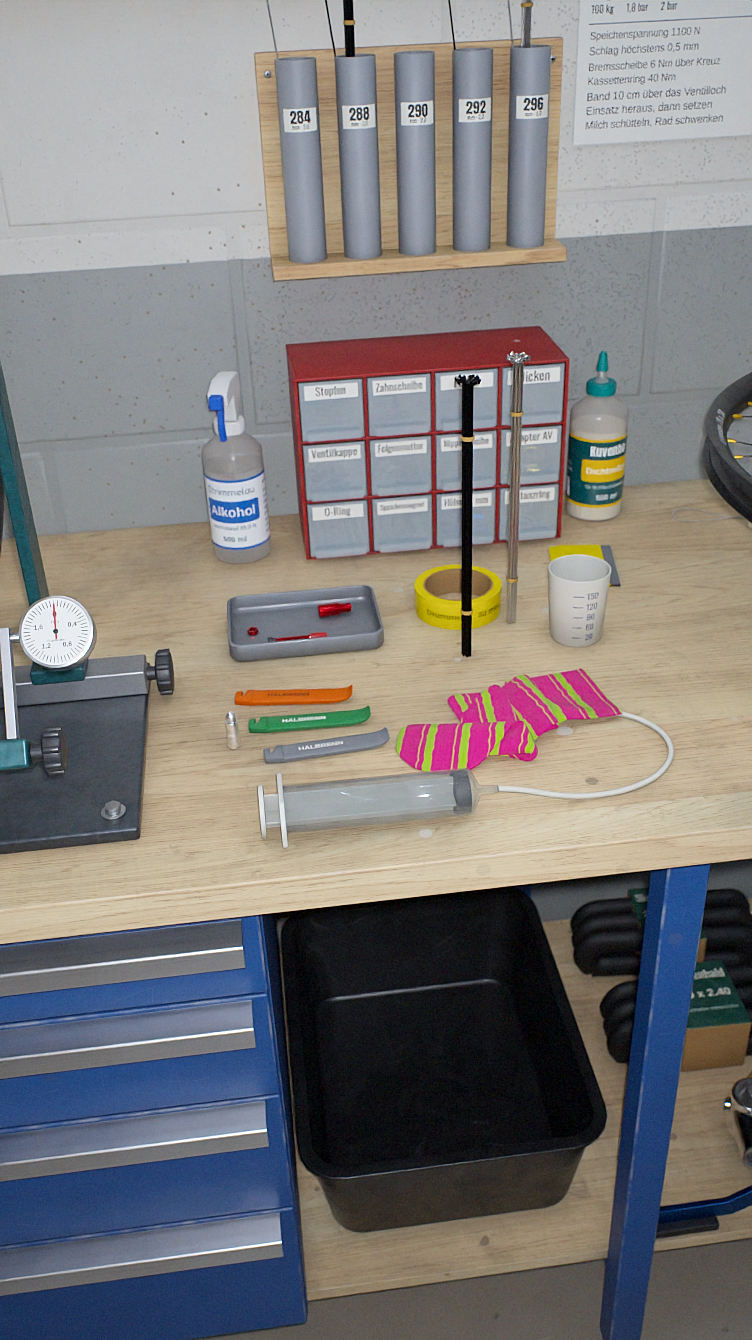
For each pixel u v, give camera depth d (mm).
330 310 1403
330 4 1239
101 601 1343
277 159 1291
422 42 1268
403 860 948
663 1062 1179
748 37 1301
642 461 1555
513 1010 1721
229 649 1241
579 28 1276
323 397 1311
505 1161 1370
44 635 893
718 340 1482
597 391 1405
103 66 1242
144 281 1360
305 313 1401
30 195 1298
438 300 1412
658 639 1226
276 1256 1210
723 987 1636
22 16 1210
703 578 1336
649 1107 1213
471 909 1717
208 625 1286
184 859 959
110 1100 1108
